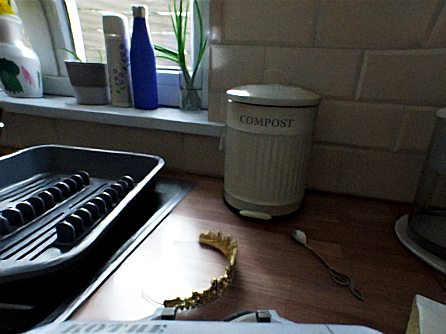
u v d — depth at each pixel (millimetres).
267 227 513
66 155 668
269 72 608
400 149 597
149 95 776
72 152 665
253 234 489
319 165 652
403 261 442
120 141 765
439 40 522
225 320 240
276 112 455
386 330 325
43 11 867
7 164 593
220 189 659
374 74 561
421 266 434
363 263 432
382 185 632
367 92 575
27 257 393
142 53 733
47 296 352
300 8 553
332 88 588
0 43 788
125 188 579
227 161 547
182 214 541
